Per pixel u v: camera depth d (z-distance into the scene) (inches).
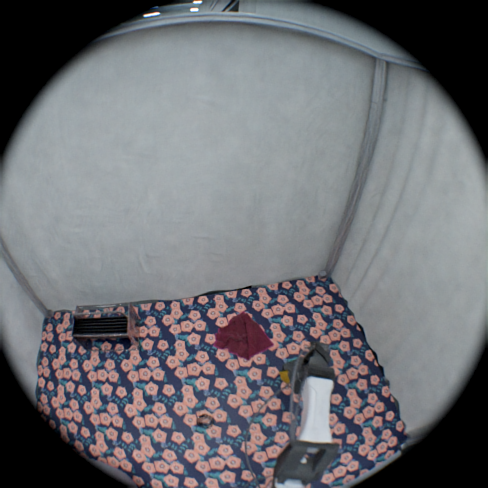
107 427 20.94
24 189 18.41
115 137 19.75
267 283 41.37
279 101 21.53
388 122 22.14
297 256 39.11
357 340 33.39
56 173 19.23
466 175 13.18
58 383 23.58
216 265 36.17
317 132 24.73
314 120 23.51
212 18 12.26
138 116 18.91
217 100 20.21
